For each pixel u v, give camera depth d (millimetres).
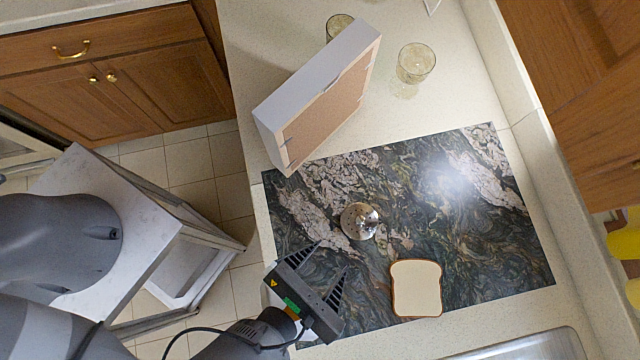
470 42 856
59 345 251
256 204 747
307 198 750
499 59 779
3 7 877
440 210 744
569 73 245
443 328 683
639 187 234
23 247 613
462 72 834
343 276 598
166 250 850
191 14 997
